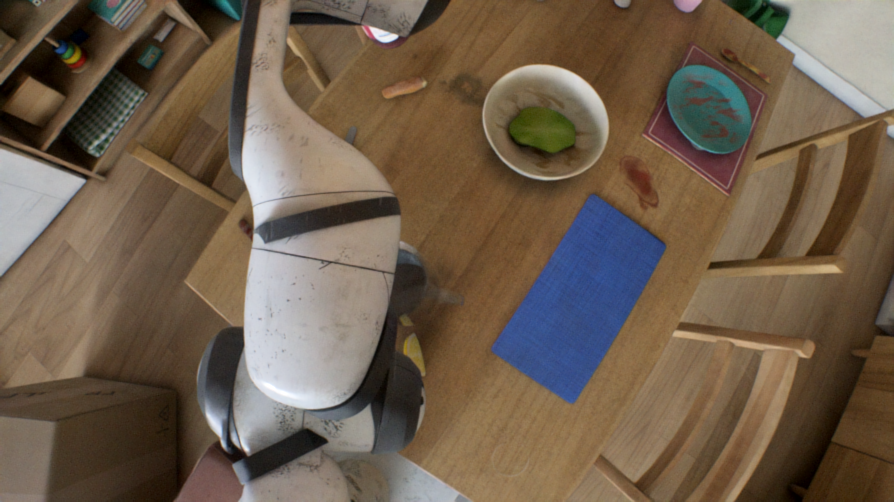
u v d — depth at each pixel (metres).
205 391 0.310
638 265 0.702
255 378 0.263
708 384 0.725
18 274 1.441
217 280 0.697
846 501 1.052
